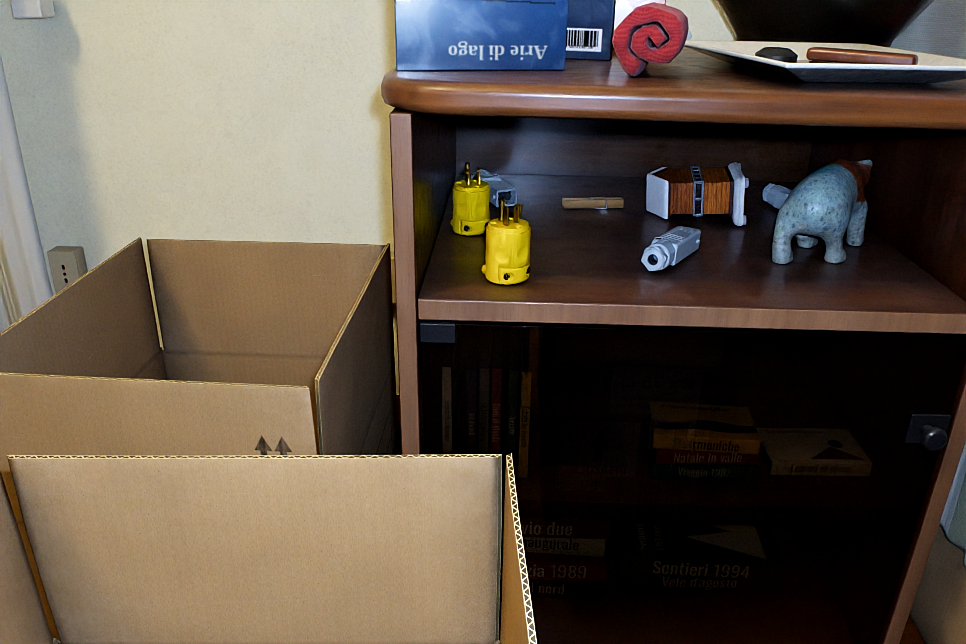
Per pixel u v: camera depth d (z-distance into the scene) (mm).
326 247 980
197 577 536
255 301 1016
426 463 503
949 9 919
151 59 1106
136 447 674
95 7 1079
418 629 562
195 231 1211
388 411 1004
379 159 1152
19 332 742
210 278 1007
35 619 528
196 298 1020
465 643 570
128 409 659
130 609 546
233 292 1013
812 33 808
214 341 1044
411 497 514
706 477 811
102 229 1216
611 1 718
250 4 1070
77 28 1092
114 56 1106
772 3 801
